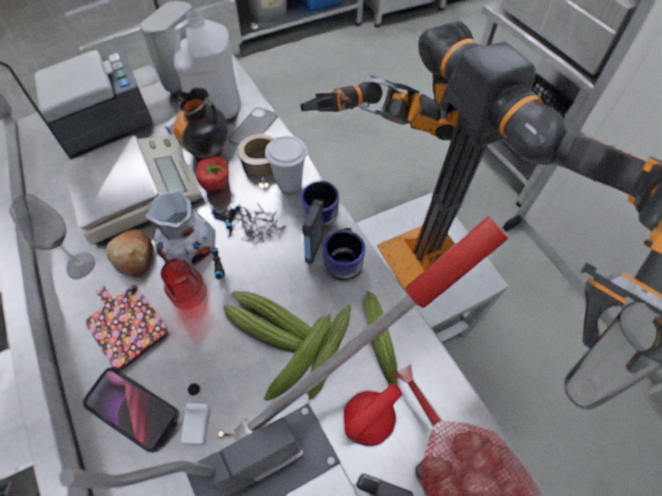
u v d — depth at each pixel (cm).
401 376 72.5
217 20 243.6
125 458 69.5
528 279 190.5
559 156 70.2
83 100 97.2
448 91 86.0
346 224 96.6
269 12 263.9
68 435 69.4
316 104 95.0
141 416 71.6
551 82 224.1
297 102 252.7
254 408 74.9
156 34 101.8
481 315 154.4
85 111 99.7
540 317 180.4
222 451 49.6
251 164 100.1
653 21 108.6
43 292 86.2
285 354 80.4
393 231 147.0
